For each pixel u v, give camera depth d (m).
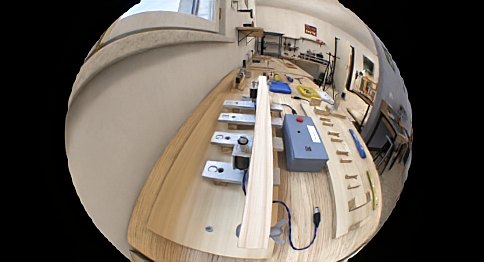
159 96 0.208
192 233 0.104
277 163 0.188
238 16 0.662
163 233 0.095
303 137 0.199
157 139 0.221
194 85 0.343
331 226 0.105
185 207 0.131
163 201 0.132
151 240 0.087
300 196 0.156
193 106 0.362
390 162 0.895
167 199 0.136
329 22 1.862
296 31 2.753
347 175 0.153
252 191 0.086
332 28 2.100
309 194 0.157
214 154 0.201
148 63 0.152
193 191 0.150
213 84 0.499
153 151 0.210
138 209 0.123
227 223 0.119
